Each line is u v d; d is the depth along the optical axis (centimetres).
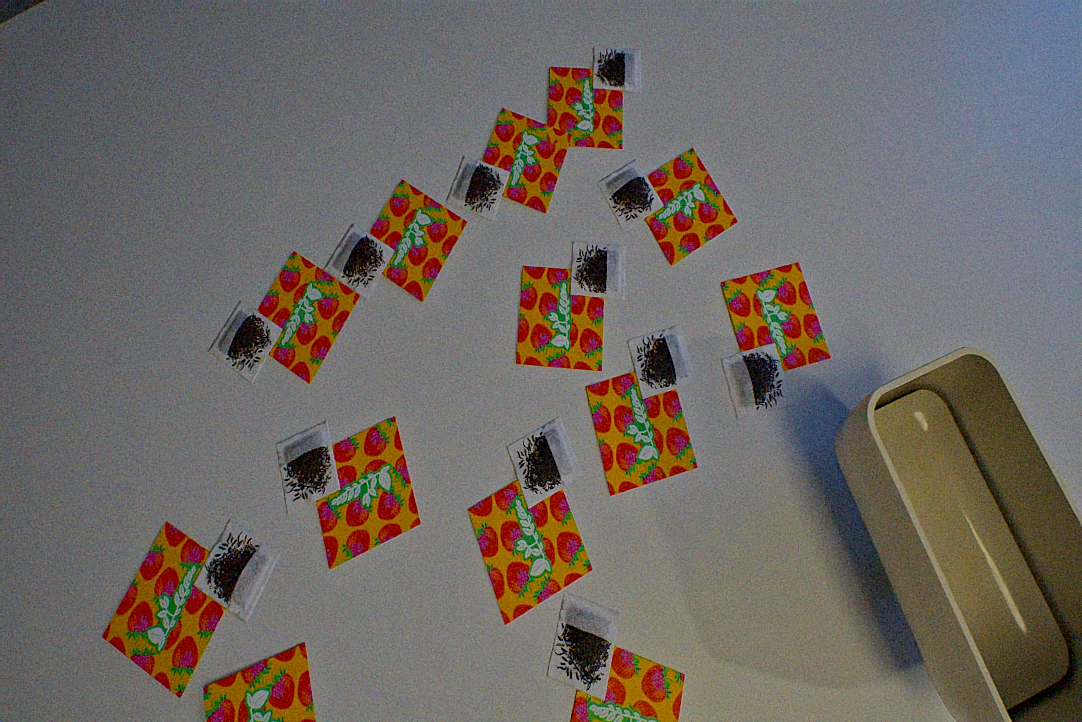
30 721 31.5
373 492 34.9
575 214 40.7
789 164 41.8
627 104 43.5
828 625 32.8
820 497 34.9
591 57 44.8
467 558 33.9
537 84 44.1
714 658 32.3
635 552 34.0
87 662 32.4
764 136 42.6
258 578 33.5
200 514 34.7
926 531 31.9
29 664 32.4
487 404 36.7
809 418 36.3
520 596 33.2
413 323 38.3
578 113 43.1
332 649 32.5
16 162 42.2
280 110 43.5
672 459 35.4
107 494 35.1
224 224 40.6
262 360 37.5
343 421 36.4
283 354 37.6
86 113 43.5
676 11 46.1
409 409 36.6
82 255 39.9
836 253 39.7
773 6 46.2
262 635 32.7
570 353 37.5
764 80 44.1
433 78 44.3
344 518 34.5
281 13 46.3
